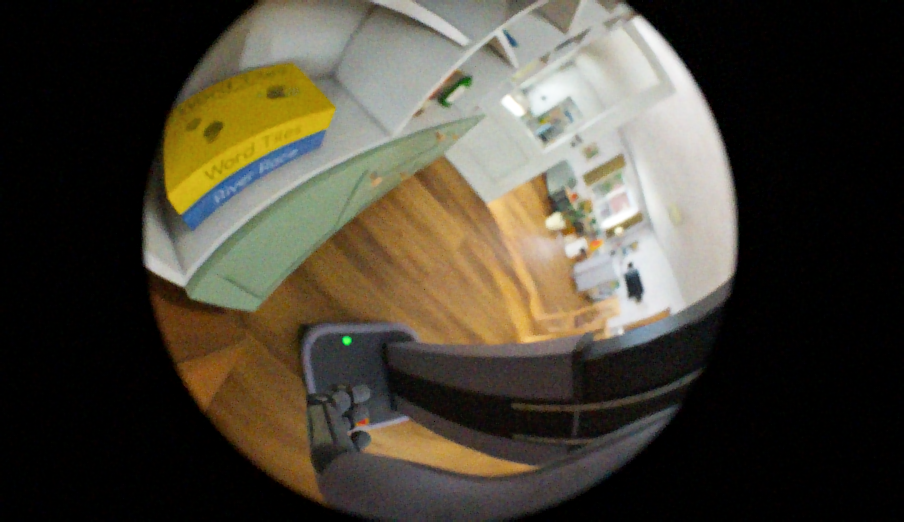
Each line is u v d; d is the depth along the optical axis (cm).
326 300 71.4
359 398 7.1
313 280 70.9
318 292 70.5
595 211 493.3
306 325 59.3
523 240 213.4
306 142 24.4
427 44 26.4
